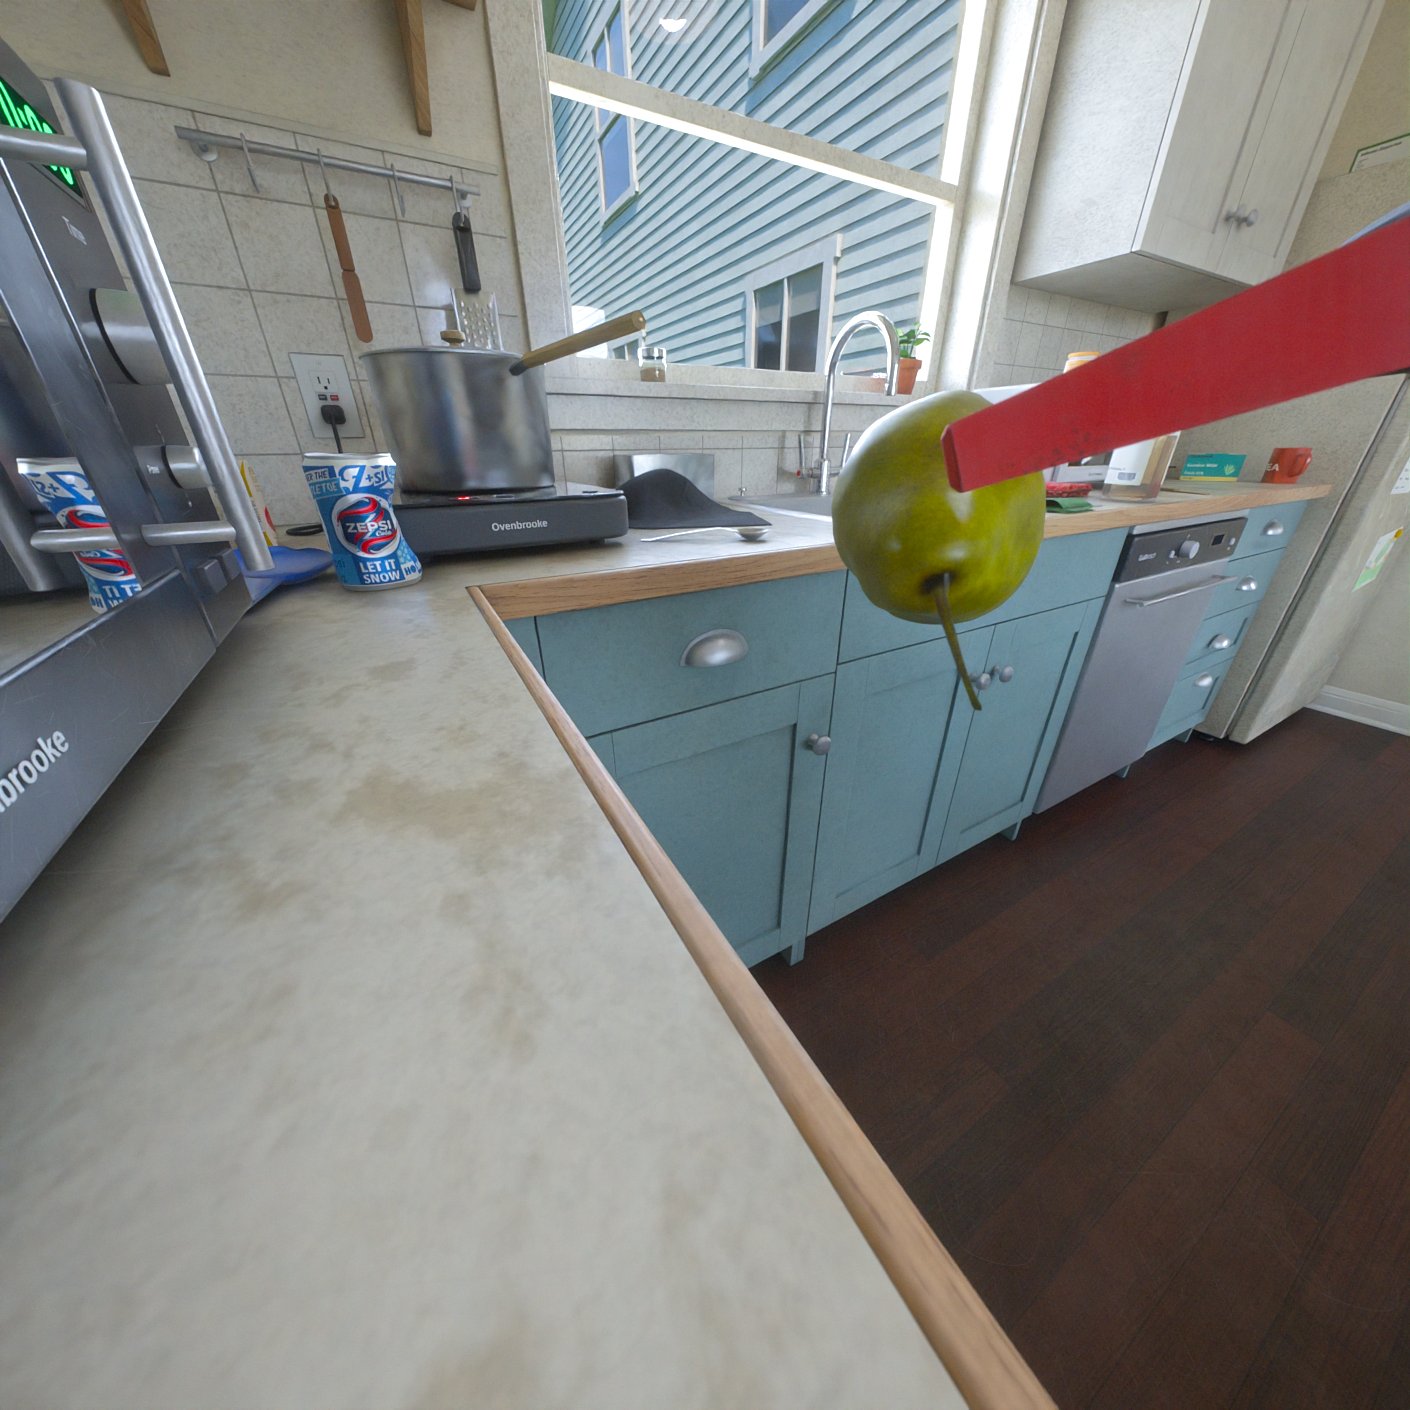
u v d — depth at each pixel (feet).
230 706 0.871
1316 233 4.860
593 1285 0.269
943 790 3.722
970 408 0.441
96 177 0.658
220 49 2.189
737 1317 0.258
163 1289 0.268
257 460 2.716
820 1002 3.487
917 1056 3.176
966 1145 2.773
